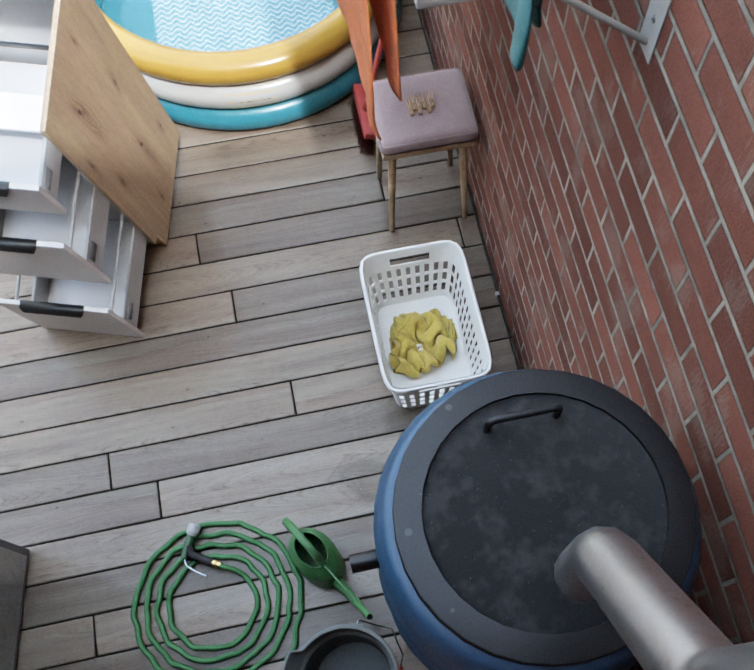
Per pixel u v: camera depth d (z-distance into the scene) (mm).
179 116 2774
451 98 2343
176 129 2676
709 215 1089
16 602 2244
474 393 1115
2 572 2176
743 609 1245
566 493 1074
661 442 1096
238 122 2771
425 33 3007
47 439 2460
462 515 1062
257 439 2470
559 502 1070
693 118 1077
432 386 2251
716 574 1323
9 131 1980
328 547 2176
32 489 2408
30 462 2436
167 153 2618
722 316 1113
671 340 1308
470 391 1117
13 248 2011
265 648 2266
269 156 2815
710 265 1117
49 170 1934
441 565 1040
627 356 1535
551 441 1098
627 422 1103
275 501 2407
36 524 2373
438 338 2508
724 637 602
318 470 2441
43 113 1871
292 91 2696
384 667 2248
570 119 1579
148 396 2512
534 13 1213
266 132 2849
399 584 1066
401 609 1084
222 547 2343
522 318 2385
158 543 2360
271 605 2306
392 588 1086
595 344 1721
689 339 1237
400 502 1063
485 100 2276
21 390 2513
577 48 1459
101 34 2096
